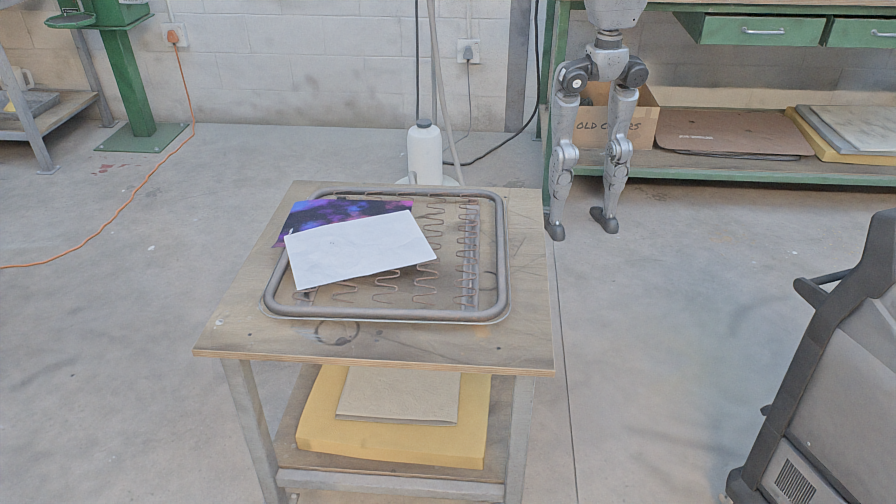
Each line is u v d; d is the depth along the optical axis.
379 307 1.240
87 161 3.072
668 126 2.822
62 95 3.267
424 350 1.140
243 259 2.387
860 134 2.623
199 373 1.898
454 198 1.594
